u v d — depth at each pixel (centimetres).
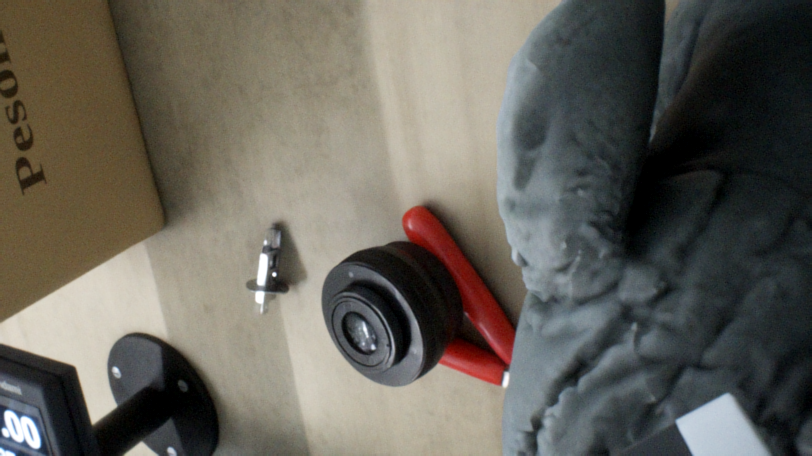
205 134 59.9
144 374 71.4
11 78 55.9
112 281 70.9
